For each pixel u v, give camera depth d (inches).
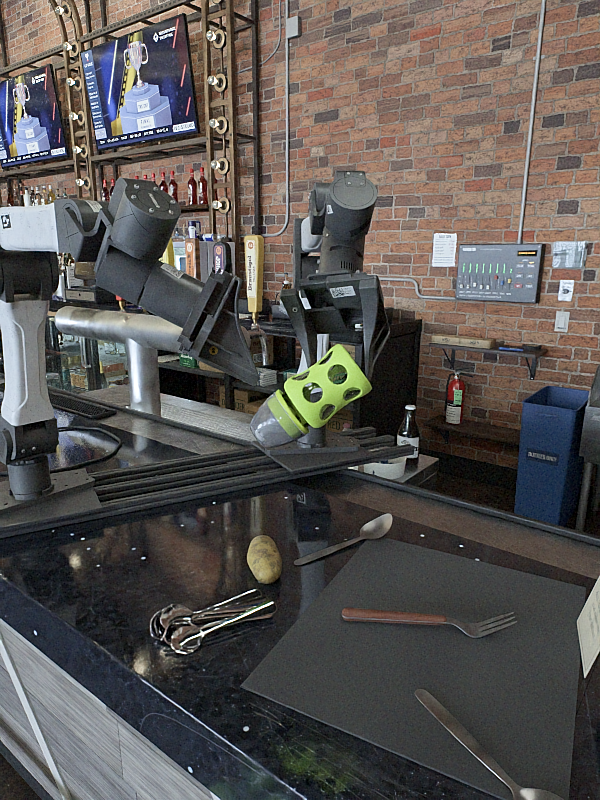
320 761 19.30
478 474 149.83
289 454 45.77
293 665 23.65
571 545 34.82
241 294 189.50
